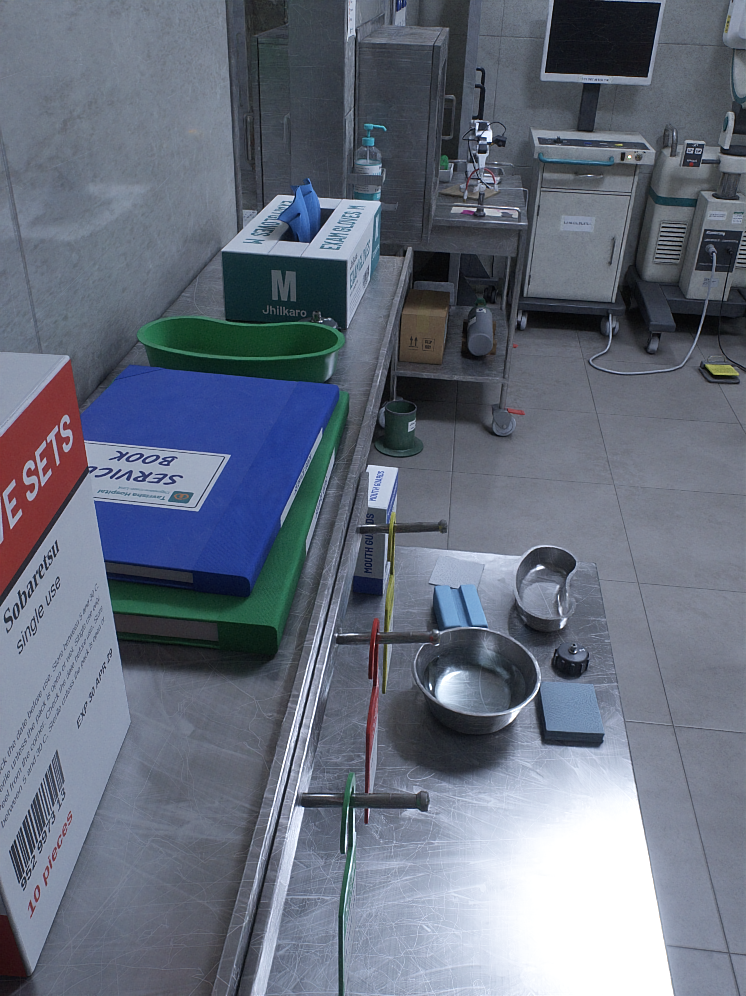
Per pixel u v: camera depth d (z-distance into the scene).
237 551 0.484
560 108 4.448
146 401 0.640
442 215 3.112
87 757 0.362
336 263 0.832
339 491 0.607
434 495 3.123
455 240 3.134
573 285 4.381
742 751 2.153
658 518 3.041
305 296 0.854
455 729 1.035
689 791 2.044
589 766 1.009
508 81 4.408
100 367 0.748
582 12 3.998
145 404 0.635
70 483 0.326
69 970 0.319
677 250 4.430
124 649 0.465
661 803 2.012
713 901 1.806
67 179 0.657
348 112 2.129
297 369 0.727
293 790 0.393
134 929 0.333
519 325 4.589
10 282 0.586
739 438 3.574
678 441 3.535
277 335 0.778
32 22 0.586
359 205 1.005
